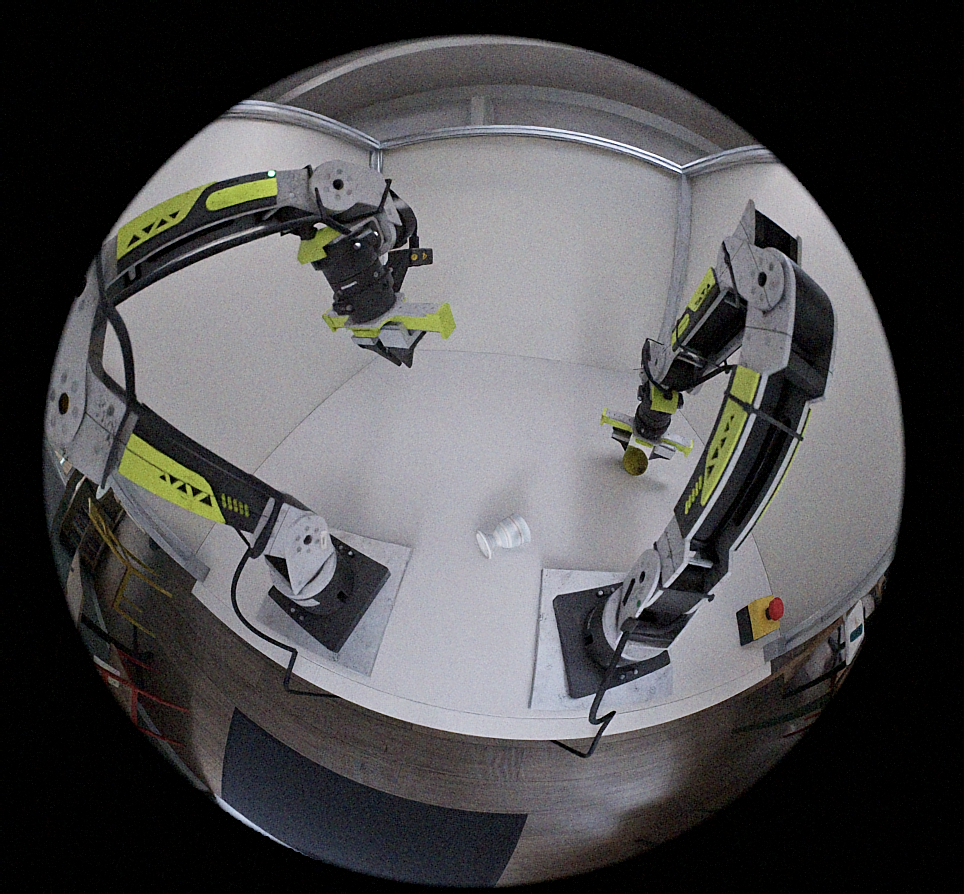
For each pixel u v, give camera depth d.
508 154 0.464
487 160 0.493
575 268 0.736
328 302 0.642
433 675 0.248
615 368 0.957
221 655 0.681
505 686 0.238
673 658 0.230
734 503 0.150
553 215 0.615
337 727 0.607
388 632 0.287
